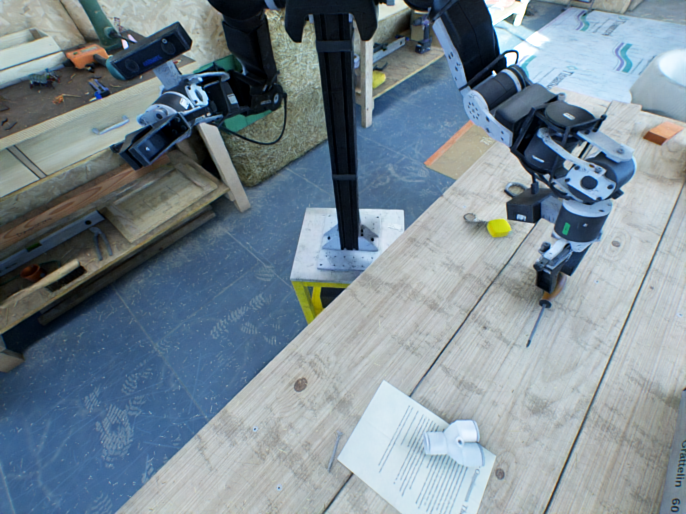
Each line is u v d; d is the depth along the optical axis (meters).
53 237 1.436
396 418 0.445
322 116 2.077
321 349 0.513
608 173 0.367
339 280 0.947
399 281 0.584
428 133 2.208
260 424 0.450
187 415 1.171
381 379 0.479
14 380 1.285
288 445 0.432
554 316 0.527
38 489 1.055
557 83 2.542
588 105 0.906
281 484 0.406
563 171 0.443
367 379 0.480
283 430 0.444
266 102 0.652
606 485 0.389
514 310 0.537
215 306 1.448
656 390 0.451
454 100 2.465
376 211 1.115
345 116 0.638
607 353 0.486
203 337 1.358
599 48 2.893
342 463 0.416
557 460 0.407
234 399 0.472
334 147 0.701
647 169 0.737
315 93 1.923
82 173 1.636
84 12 1.336
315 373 0.490
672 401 0.441
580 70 2.661
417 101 2.484
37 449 1.128
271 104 0.673
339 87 0.583
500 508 0.381
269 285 1.503
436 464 0.410
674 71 1.070
